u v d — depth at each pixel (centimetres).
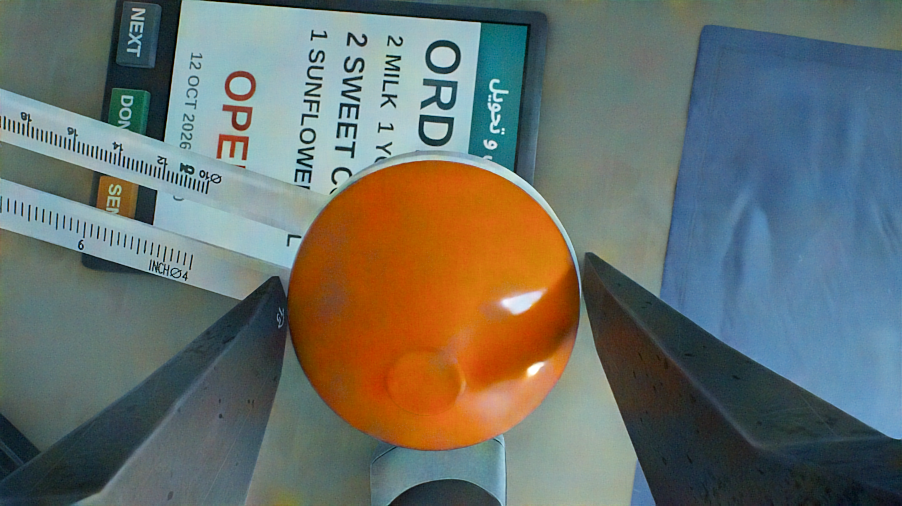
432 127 28.1
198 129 28.6
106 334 29.5
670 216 28.5
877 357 27.6
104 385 29.4
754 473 6.3
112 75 29.1
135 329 29.5
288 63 28.6
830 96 28.5
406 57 28.4
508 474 28.1
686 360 7.8
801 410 6.7
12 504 6.2
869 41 28.6
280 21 28.8
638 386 9.2
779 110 28.5
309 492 28.5
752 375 7.4
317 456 28.6
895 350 27.6
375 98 28.3
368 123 28.2
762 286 28.0
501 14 28.4
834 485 5.1
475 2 29.7
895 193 28.0
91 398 29.4
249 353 9.8
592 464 28.0
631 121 28.9
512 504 28.0
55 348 29.6
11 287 29.9
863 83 28.4
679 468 8.2
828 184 28.2
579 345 28.4
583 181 28.9
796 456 5.7
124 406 7.8
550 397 28.3
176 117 28.7
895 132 28.2
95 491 6.4
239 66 28.7
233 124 28.6
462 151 27.9
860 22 28.7
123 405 7.8
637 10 29.3
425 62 28.3
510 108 27.9
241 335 9.5
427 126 28.1
